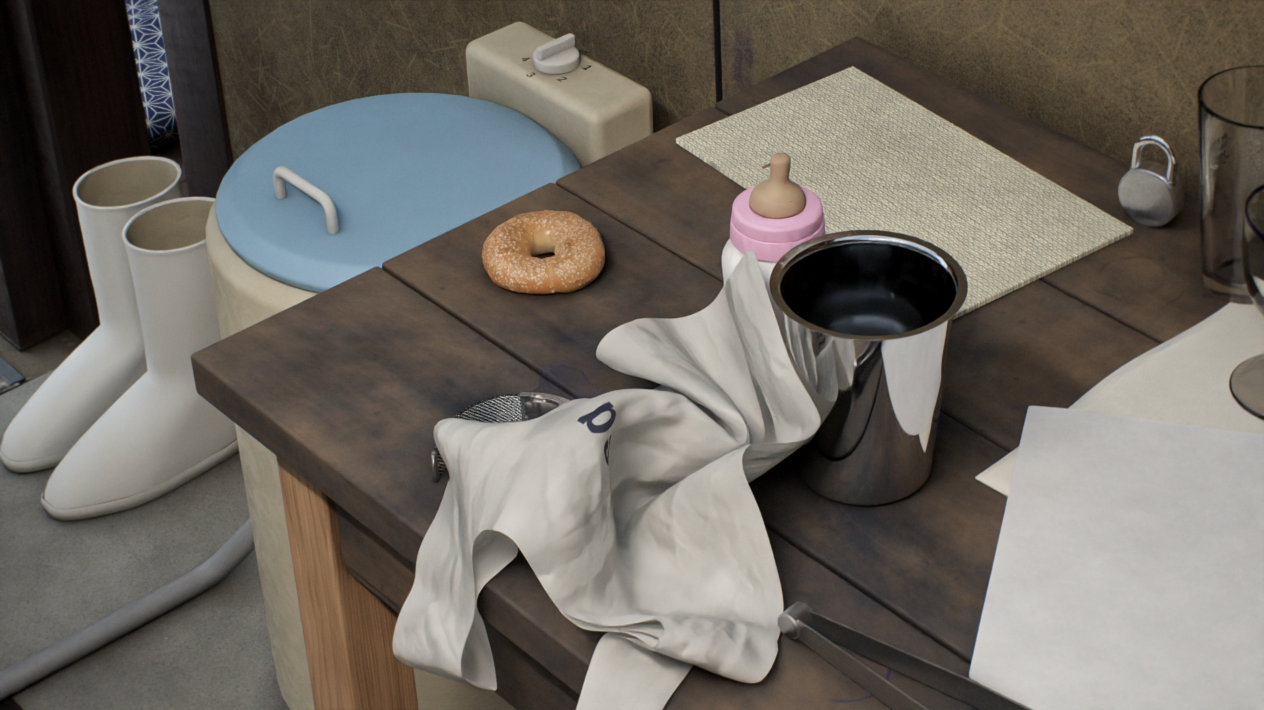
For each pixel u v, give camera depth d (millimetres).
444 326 1708
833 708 1386
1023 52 1919
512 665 1602
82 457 2799
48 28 2829
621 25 2323
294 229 2139
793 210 1536
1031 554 1487
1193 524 1503
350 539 1718
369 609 1797
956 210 1797
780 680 1407
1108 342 1664
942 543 1499
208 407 2833
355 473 1577
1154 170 1753
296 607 2347
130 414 2803
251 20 2900
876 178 1837
